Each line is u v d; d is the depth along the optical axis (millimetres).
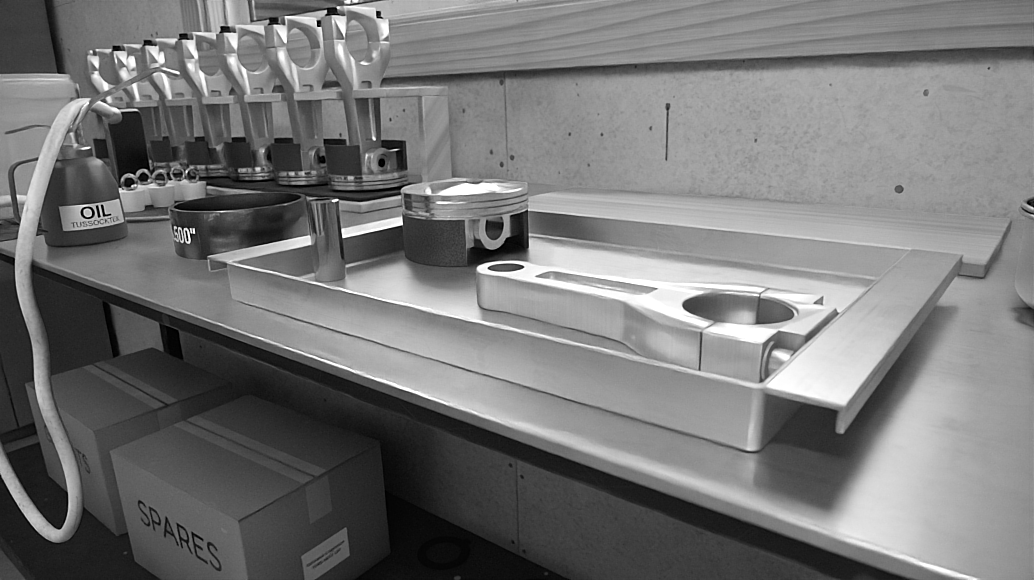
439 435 1471
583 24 1005
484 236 604
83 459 1434
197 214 648
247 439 1299
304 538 1160
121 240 773
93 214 749
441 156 990
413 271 576
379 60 968
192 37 1162
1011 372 351
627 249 632
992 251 554
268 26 987
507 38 1095
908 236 615
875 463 271
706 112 941
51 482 1630
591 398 326
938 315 441
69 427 1444
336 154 946
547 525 1330
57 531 821
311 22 1026
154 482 1187
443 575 1280
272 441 1289
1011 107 728
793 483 260
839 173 854
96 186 749
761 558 1053
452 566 1302
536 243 669
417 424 1510
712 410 287
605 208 805
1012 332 407
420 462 1536
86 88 2180
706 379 286
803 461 275
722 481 263
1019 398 322
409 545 1370
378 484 1291
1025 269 436
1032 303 430
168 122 1295
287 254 553
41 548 1382
